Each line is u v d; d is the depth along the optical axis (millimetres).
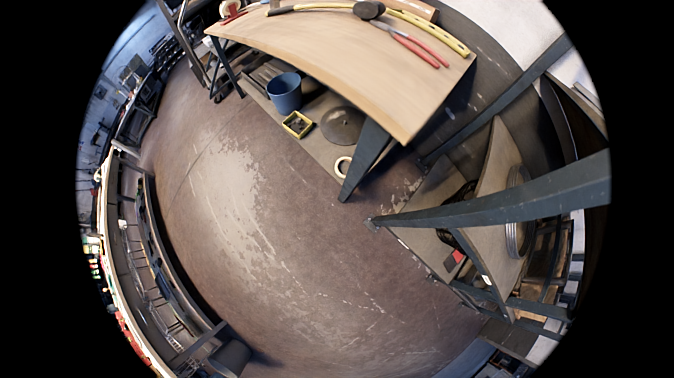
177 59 1298
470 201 244
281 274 852
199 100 1083
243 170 971
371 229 955
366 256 922
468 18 152
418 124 142
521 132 311
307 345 709
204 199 894
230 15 203
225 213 896
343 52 161
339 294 853
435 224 359
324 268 887
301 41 165
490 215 174
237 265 825
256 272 834
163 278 410
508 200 135
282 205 949
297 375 539
